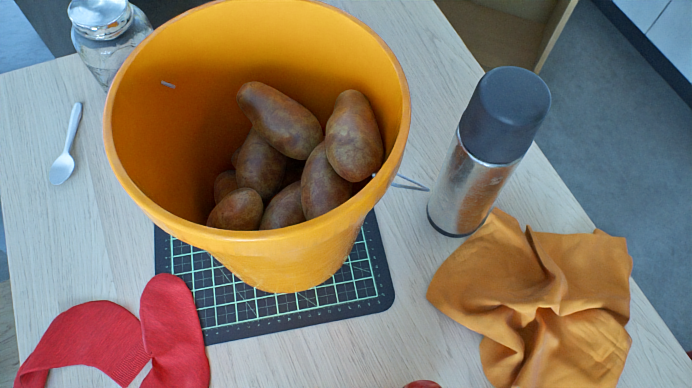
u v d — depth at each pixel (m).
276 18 0.491
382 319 0.608
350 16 0.462
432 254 0.649
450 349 0.592
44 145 0.717
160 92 0.479
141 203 0.368
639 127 1.660
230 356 0.584
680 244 1.463
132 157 0.425
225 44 0.504
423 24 0.844
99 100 0.757
